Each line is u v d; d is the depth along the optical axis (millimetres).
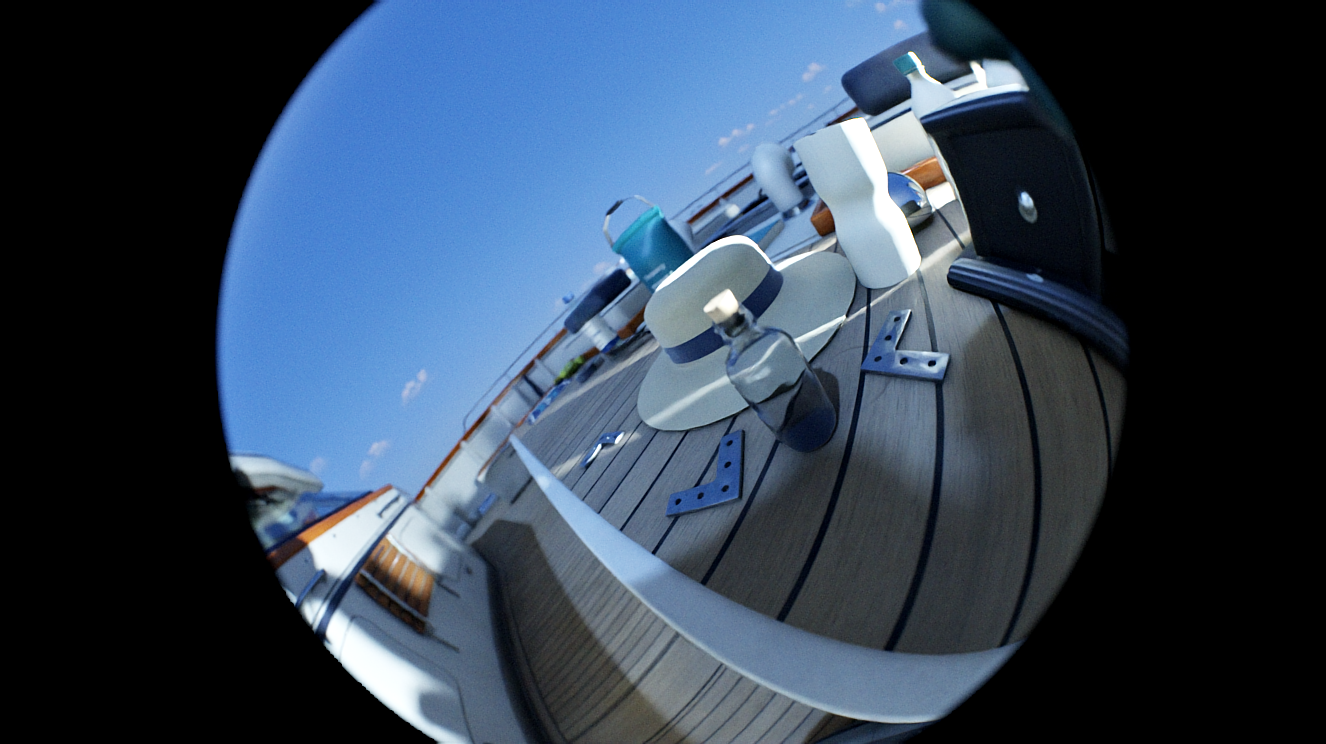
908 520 76
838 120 2516
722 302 127
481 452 2970
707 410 254
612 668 488
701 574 126
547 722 265
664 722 258
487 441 3025
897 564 65
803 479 137
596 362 901
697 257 367
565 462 423
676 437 267
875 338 173
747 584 105
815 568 91
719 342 294
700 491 180
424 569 734
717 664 394
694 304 285
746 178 3357
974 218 92
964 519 55
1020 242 64
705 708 277
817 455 143
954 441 82
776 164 620
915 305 159
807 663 55
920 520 72
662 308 306
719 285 278
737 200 3483
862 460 118
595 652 571
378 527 695
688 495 185
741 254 287
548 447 574
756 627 84
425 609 492
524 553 1433
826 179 178
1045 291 51
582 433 482
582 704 357
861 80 258
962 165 78
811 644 62
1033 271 60
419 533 1016
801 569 95
